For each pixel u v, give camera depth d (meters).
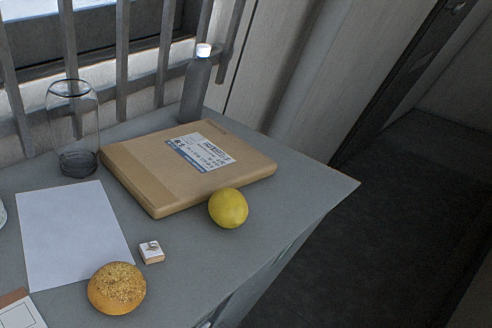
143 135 0.597
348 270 1.726
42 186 0.490
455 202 2.136
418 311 1.574
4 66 0.378
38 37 0.486
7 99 0.462
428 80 2.619
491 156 2.526
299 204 0.484
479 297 1.350
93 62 0.530
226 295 0.374
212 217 0.433
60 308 0.354
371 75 1.528
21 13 0.458
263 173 0.503
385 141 2.619
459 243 1.888
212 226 0.447
